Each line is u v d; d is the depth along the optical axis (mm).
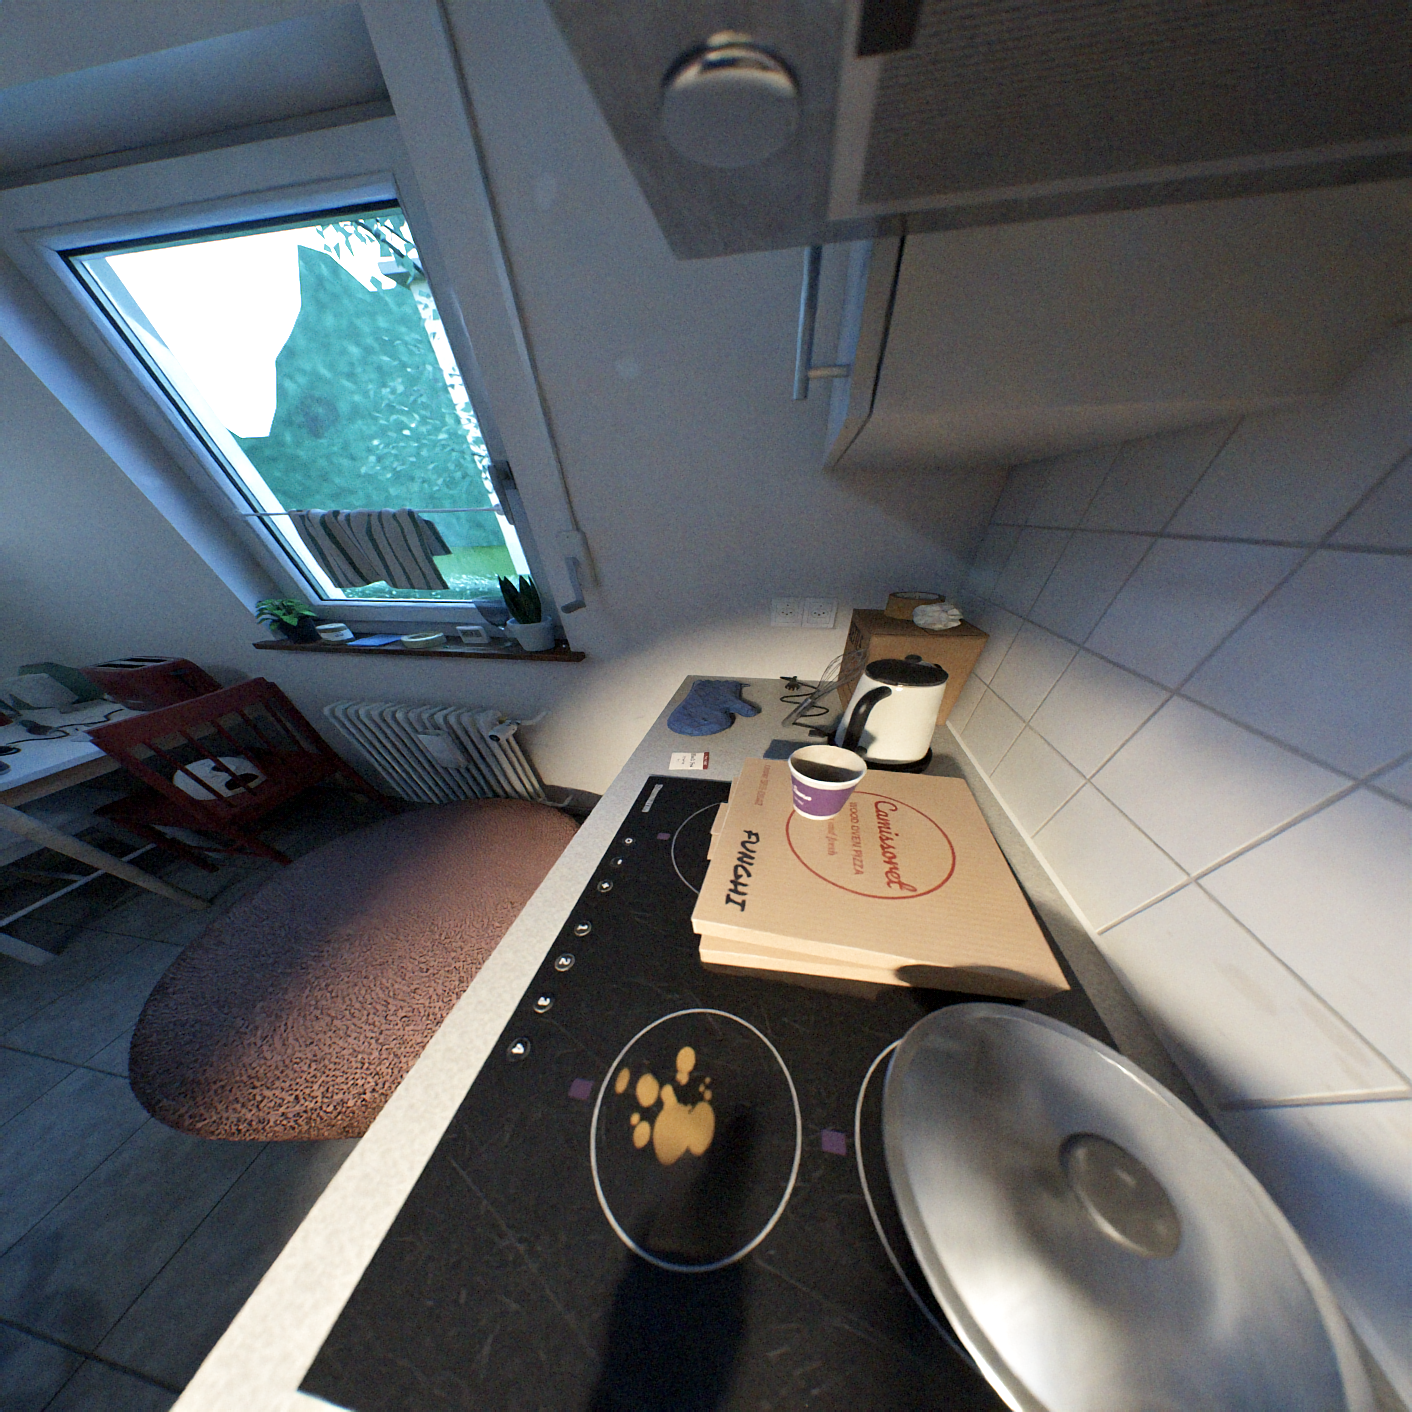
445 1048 334
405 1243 242
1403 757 223
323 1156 800
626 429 732
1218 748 317
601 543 885
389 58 500
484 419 830
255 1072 661
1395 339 244
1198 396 280
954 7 131
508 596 1019
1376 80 156
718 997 362
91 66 539
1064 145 182
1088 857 432
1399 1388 199
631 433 735
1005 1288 173
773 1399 197
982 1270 177
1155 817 362
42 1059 953
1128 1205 174
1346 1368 158
